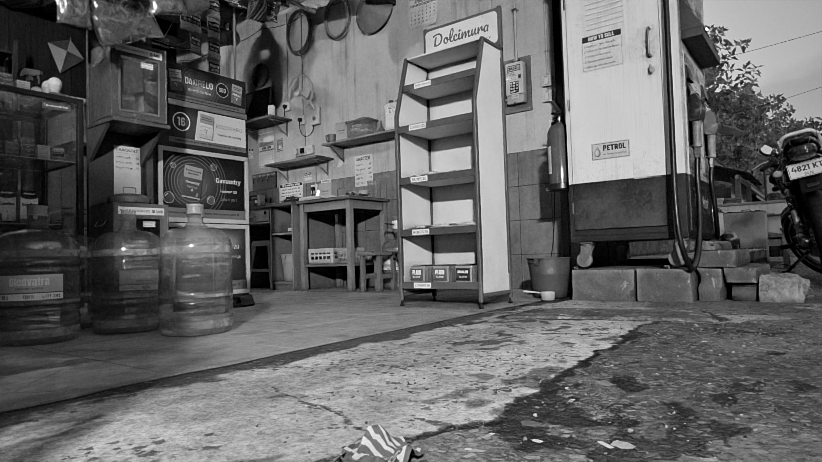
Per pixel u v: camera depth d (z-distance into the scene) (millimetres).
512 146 4106
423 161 3226
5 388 1254
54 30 5731
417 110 3204
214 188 3279
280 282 4839
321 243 5011
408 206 3087
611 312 2332
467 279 2790
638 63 2866
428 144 3272
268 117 5372
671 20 2777
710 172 3196
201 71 3250
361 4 4834
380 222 4741
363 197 4493
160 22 6669
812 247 4021
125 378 1322
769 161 4263
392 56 4796
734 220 8735
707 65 3251
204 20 5958
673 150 2659
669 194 2769
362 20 4872
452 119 2819
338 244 5029
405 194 3070
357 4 5048
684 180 2730
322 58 5305
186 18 3431
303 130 5445
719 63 3223
